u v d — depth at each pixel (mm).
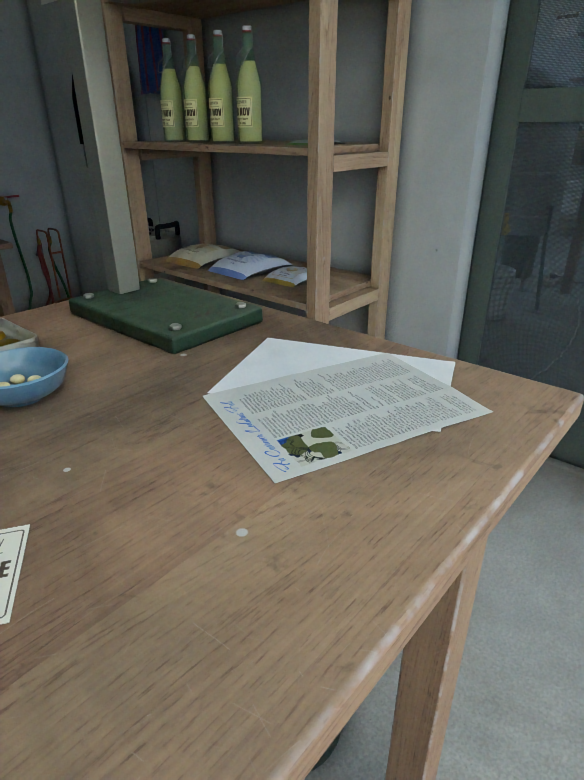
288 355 564
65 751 210
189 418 446
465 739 941
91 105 599
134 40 2190
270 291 1646
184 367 539
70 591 282
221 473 376
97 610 271
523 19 1362
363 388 492
